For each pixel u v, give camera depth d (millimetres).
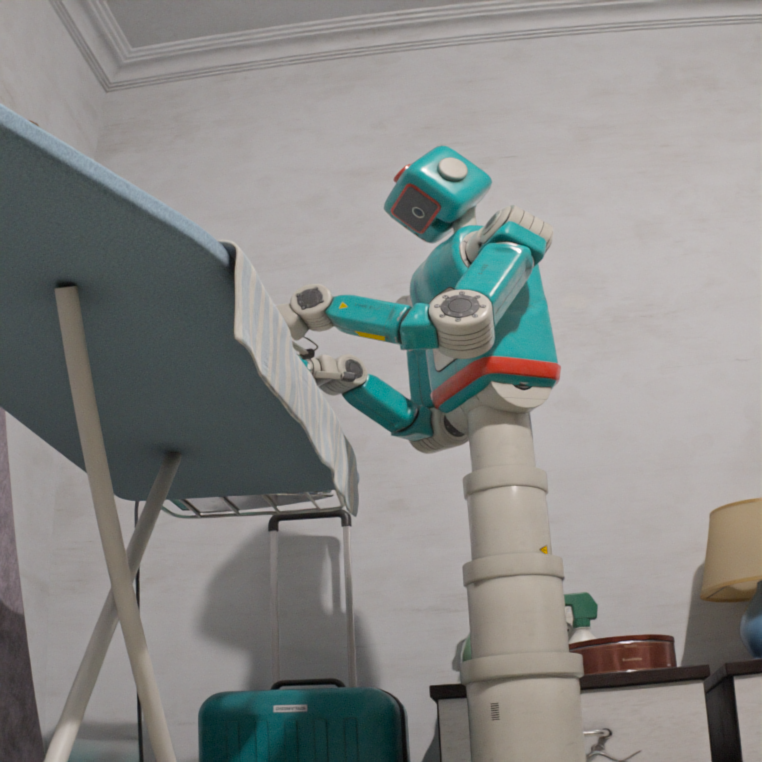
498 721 1349
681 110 2728
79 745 2160
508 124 2779
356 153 2801
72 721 1027
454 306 1446
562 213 2623
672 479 2267
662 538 2209
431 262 1695
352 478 1563
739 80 2754
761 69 2763
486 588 1450
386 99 2879
